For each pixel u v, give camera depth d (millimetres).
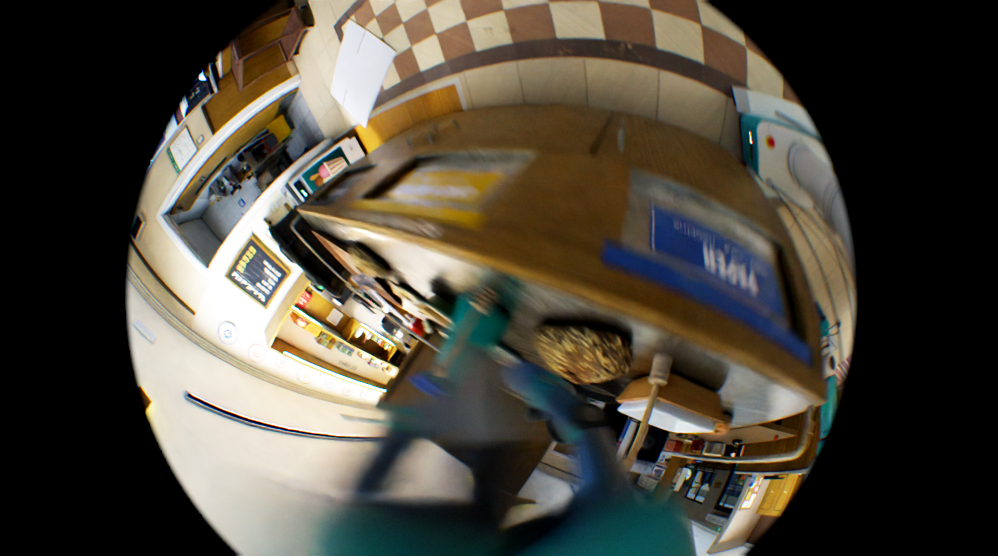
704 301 121
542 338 215
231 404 726
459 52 576
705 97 248
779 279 105
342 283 1087
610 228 185
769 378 64
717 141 355
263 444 776
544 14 284
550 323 228
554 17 285
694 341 115
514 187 255
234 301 1144
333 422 2157
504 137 395
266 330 1547
